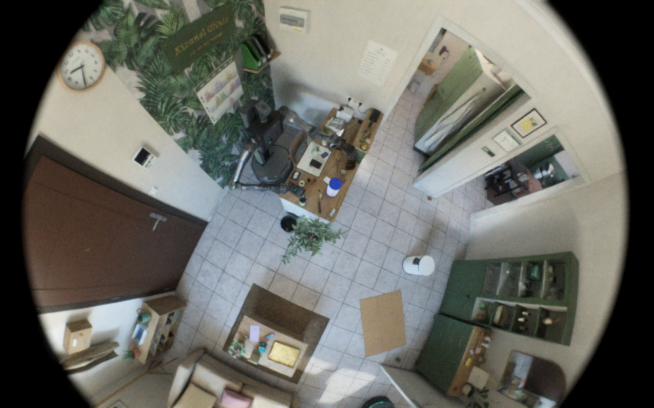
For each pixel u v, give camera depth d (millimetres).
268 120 1567
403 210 2710
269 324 1898
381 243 2524
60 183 415
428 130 2535
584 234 856
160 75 778
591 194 835
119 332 1027
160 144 1075
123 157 805
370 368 2020
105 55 385
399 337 2180
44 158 290
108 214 804
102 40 321
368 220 2588
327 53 1475
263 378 1814
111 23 304
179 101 1047
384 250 2502
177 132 1186
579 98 520
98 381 646
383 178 2809
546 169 2807
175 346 1725
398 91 1548
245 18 1071
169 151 1196
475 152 1680
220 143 1819
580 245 876
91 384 549
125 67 531
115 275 953
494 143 1435
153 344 1344
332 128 1989
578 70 396
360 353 2072
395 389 1946
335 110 2122
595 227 739
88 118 471
